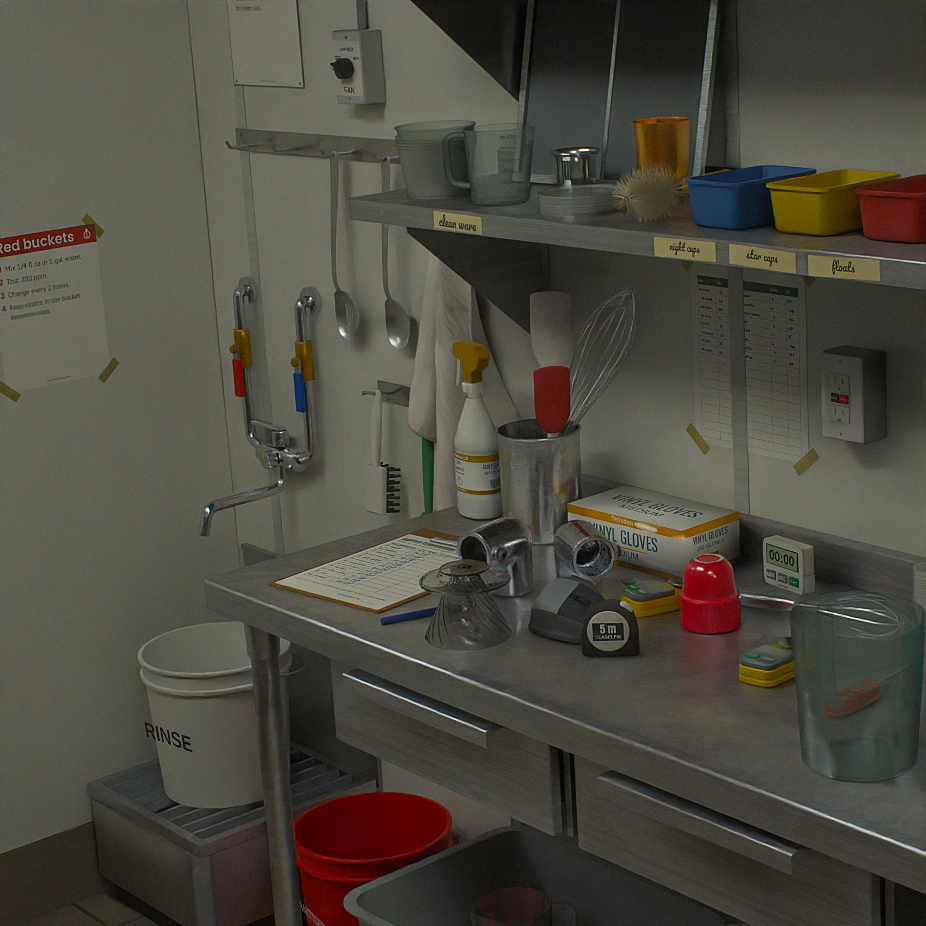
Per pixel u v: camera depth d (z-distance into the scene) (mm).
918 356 2677
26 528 3801
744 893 2299
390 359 3577
